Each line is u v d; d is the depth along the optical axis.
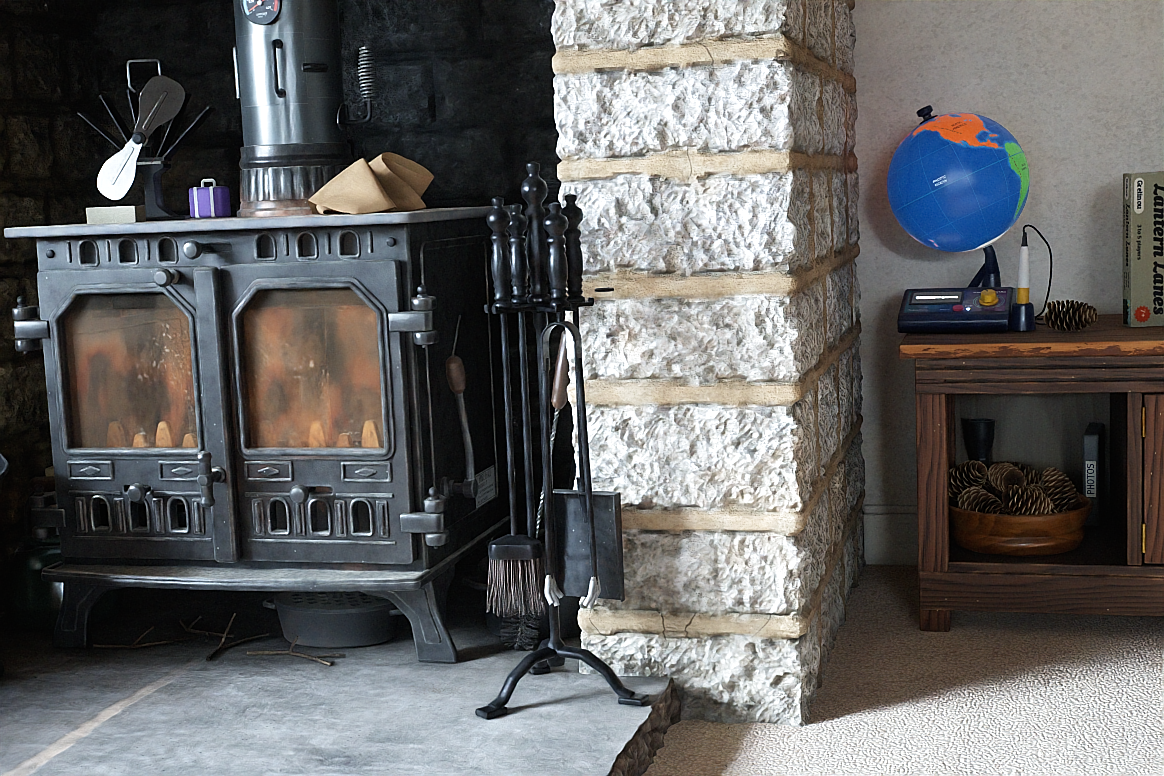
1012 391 2.326
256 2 2.293
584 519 2.005
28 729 1.960
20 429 2.553
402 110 2.651
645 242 1.990
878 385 2.811
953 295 2.520
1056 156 2.681
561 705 1.959
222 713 1.990
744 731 2.010
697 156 1.955
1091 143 2.663
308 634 2.251
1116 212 2.667
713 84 1.943
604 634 2.078
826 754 1.918
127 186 2.346
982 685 2.151
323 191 2.131
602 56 1.969
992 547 2.404
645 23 1.956
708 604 2.034
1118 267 2.678
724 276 1.968
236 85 2.350
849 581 2.603
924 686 2.156
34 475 2.599
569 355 2.033
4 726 1.977
